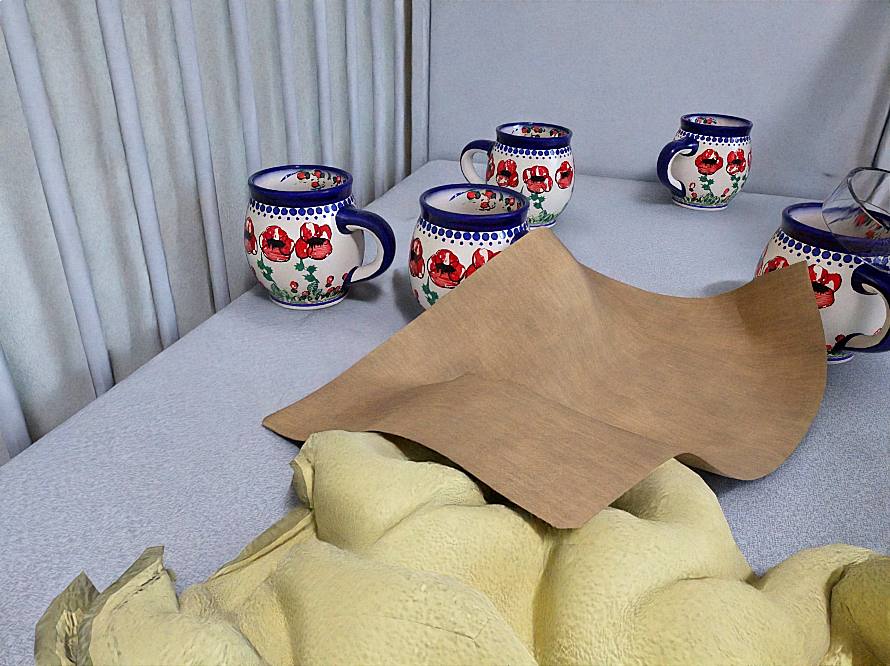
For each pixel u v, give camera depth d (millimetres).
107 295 518
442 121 1006
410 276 514
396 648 216
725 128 765
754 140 892
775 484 380
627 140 940
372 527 264
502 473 283
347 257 536
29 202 439
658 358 499
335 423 392
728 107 884
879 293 439
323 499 288
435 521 259
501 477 281
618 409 439
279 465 383
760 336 502
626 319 539
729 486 378
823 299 465
